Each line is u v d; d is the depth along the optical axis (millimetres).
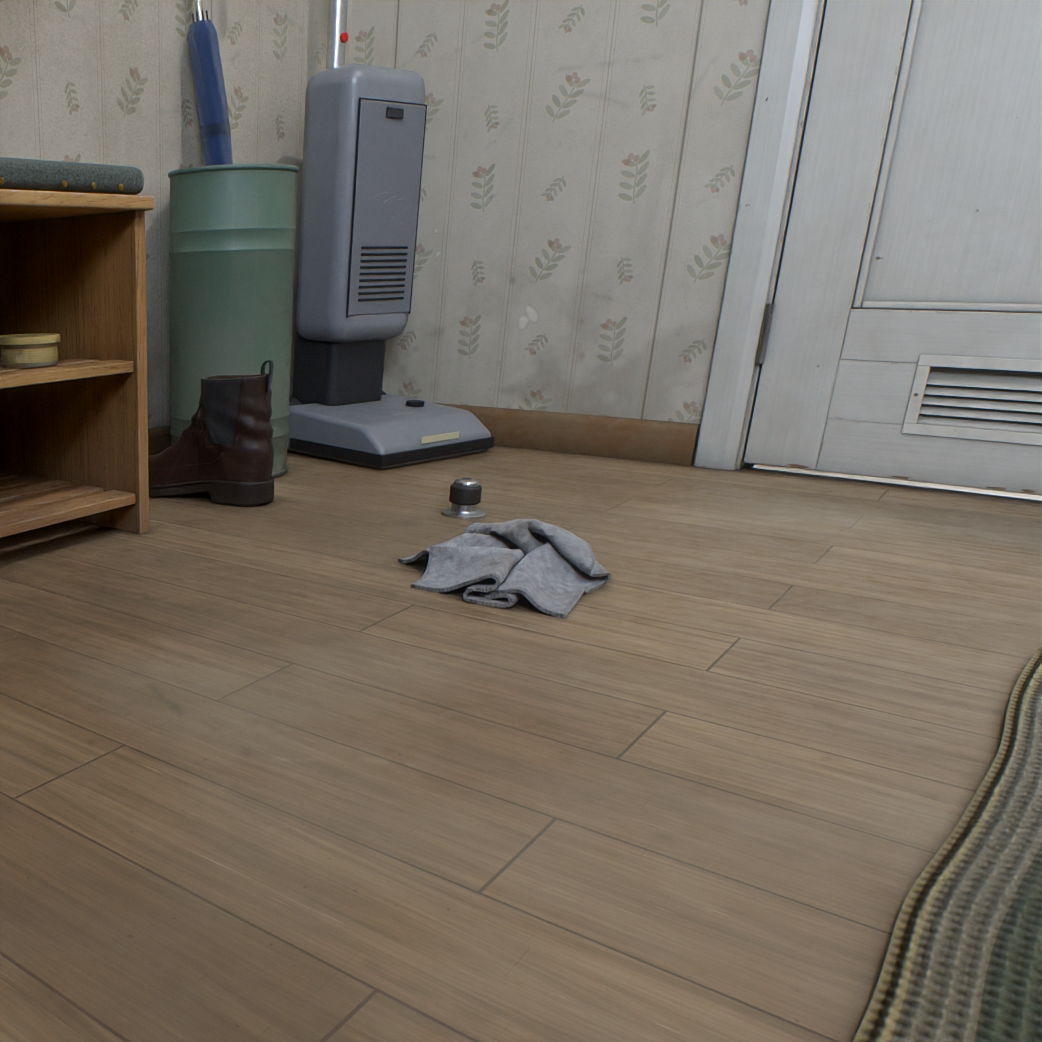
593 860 561
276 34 1708
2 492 1321
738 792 626
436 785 649
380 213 1695
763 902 517
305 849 583
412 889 542
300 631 935
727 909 513
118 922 524
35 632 956
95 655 893
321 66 1815
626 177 1592
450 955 488
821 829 581
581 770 661
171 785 662
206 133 1556
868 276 1410
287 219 1490
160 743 722
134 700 796
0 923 526
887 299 1401
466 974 475
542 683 801
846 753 669
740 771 651
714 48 1453
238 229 1460
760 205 1460
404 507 1403
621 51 1543
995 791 596
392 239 1729
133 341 1216
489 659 853
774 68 1398
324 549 1205
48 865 577
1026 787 598
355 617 967
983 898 496
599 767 664
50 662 881
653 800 621
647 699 765
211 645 908
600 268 1660
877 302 1405
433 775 662
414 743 708
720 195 1504
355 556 1172
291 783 659
